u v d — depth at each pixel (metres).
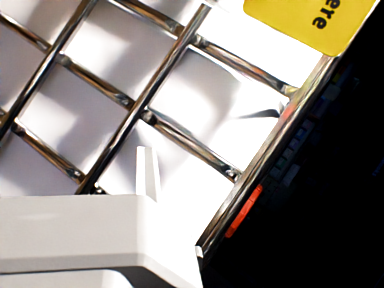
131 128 0.545
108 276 0.069
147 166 0.132
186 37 0.539
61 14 0.645
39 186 0.601
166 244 0.082
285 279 7.750
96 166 0.542
